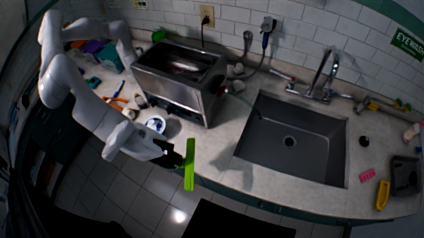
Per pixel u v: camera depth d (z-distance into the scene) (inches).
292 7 24.88
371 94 26.40
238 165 23.16
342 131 30.54
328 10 22.71
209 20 32.35
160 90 23.34
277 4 25.50
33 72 34.72
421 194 14.85
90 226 21.09
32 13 23.38
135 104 29.39
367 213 16.79
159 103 26.72
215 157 23.83
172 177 52.31
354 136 26.27
